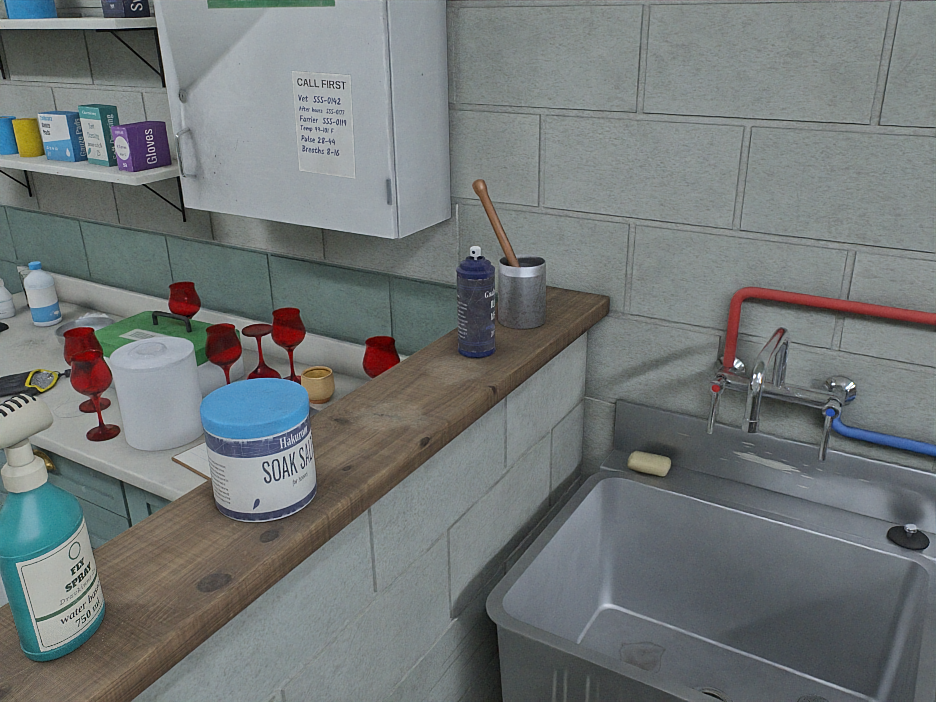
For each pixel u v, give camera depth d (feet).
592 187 5.346
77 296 8.782
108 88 7.492
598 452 6.043
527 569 4.691
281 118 5.585
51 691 2.414
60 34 7.559
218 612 2.791
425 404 4.092
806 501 5.264
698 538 5.384
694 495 5.350
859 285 4.701
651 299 5.401
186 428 5.957
